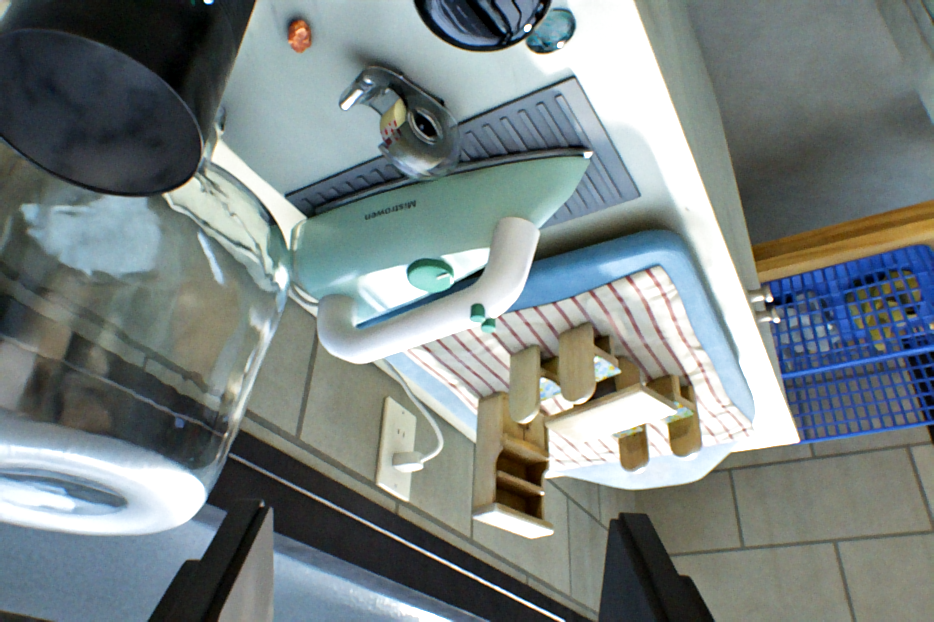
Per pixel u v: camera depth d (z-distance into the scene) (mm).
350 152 618
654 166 618
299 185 655
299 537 739
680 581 125
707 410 896
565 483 1467
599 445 1000
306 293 794
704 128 910
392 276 628
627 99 559
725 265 729
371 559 837
